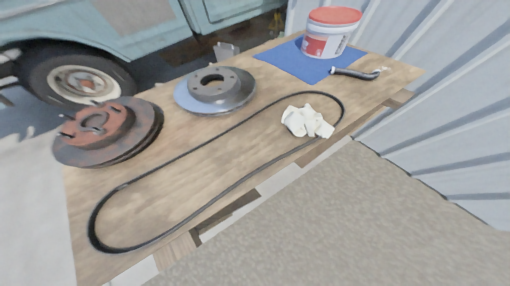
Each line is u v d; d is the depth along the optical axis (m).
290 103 0.483
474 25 0.451
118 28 1.010
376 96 0.473
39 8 0.776
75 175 0.395
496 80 0.486
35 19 0.798
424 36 0.548
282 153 0.387
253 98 0.508
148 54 2.206
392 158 1.015
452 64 0.540
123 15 0.975
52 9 0.804
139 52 1.185
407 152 0.903
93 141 0.358
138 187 0.365
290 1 0.828
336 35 0.516
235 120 0.460
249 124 0.448
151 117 0.427
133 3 0.957
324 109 0.459
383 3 0.573
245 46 2.121
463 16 0.456
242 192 0.341
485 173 0.669
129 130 0.404
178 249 0.303
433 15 0.490
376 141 1.027
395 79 0.510
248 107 0.487
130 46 1.124
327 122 0.431
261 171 0.365
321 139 0.402
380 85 0.499
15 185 1.168
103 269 0.278
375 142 1.038
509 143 0.552
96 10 0.895
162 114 0.498
